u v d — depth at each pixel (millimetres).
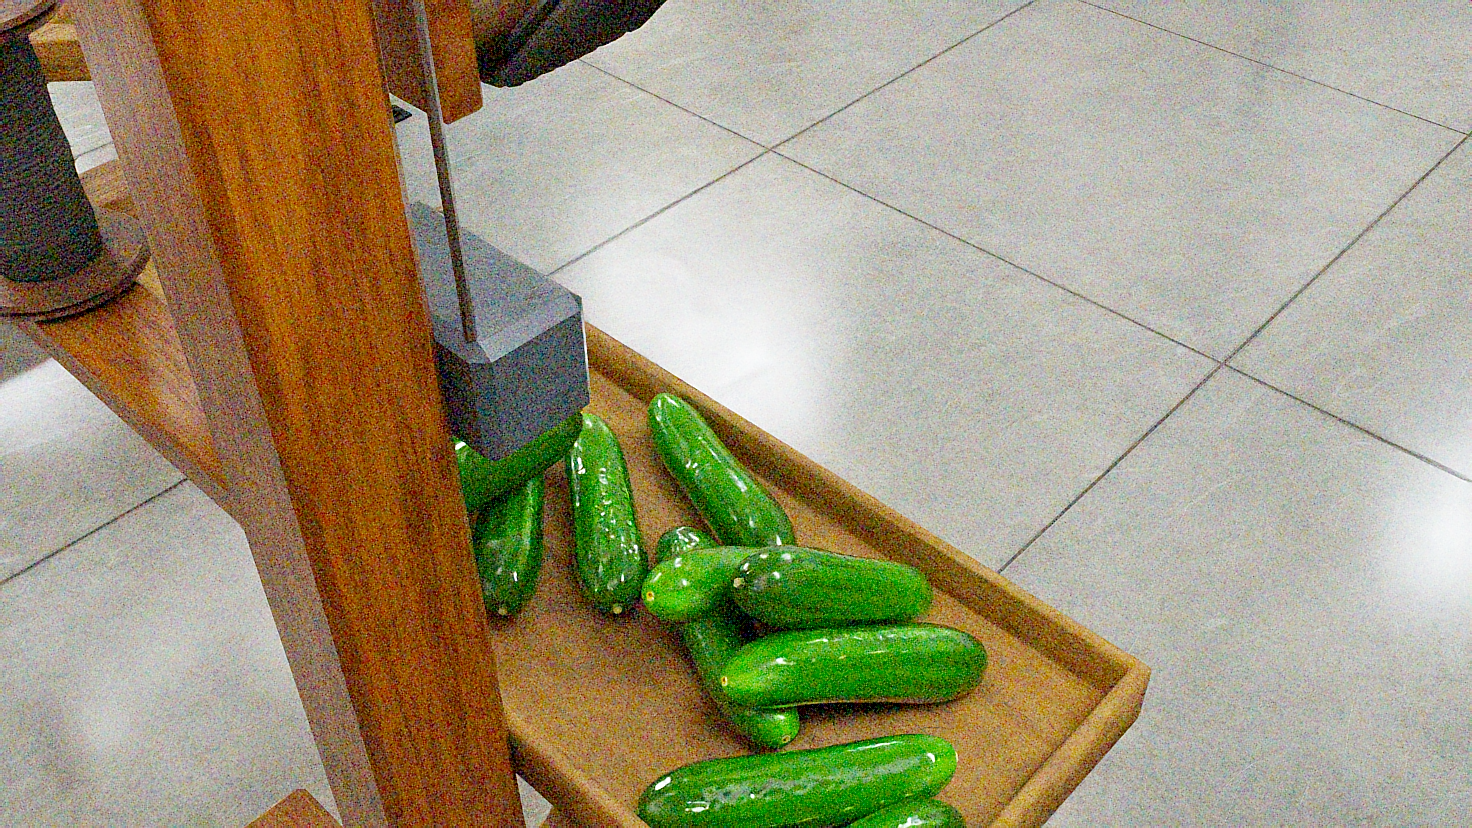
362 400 430
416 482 465
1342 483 1260
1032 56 1876
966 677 611
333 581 458
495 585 645
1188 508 1237
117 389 557
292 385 407
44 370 1389
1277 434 1310
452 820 573
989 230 1566
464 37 412
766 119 1754
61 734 1062
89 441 1310
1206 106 1773
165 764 1042
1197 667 1105
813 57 1877
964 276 1501
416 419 451
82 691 1093
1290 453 1290
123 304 598
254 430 425
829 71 1847
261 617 1148
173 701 1085
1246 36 1917
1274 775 1030
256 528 475
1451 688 1089
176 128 351
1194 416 1329
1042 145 1703
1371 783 1025
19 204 567
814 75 1839
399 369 436
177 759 1045
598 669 642
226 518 1234
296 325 398
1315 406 1339
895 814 541
